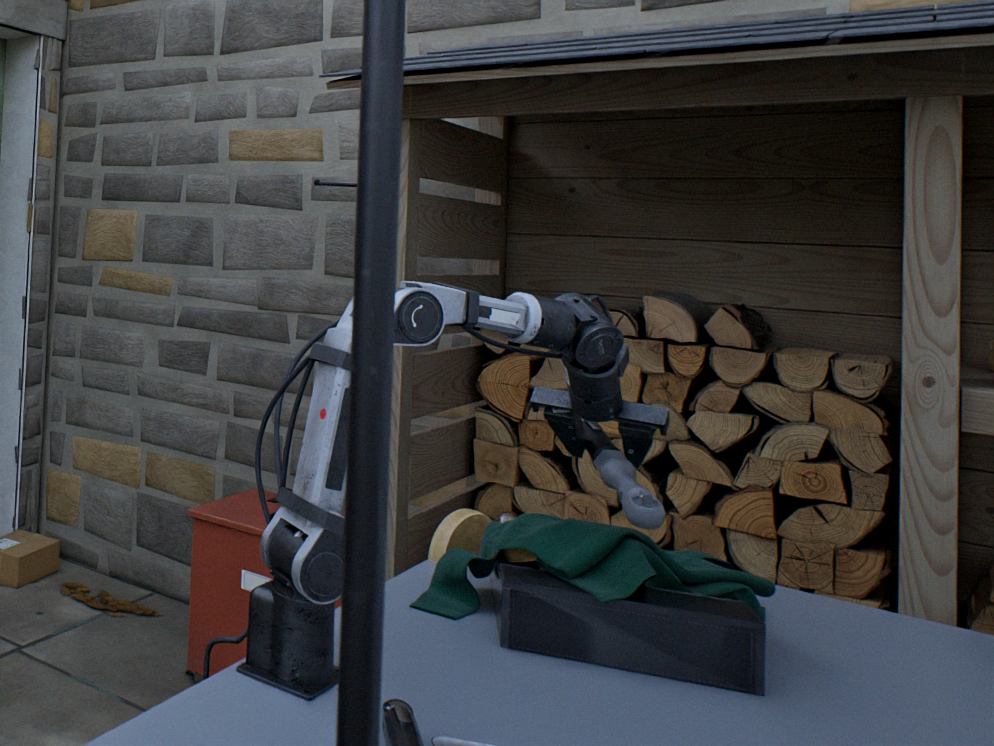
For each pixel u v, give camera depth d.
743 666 1.046
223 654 2.674
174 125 3.513
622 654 1.088
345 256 3.021
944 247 1.557
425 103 2.145
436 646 1.127
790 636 1.213
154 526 3.450
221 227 3.349
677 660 1.068
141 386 3.528
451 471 2.376
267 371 3.180
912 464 1.566
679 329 2.141
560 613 1.112
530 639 1.122
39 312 3.812
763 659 1.040
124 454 3.558
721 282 2.320
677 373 2.142
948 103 1.565
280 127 3.218
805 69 1.692
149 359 3.521
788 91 1.706
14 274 3.824
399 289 1.054
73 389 3.758
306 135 3.149
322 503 1.015
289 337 3.145
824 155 2.204
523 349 1.159
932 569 1.542
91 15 3.822
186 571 3.354
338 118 3.079
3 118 3.926
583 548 1.151
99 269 3.709
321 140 3.113
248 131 3.300
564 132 2.577
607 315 1.197
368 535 0.412
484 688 1.024
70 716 2.510
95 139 3.764
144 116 3.605
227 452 3.268
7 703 2.560
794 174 2.238
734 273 2.304
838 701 1.036
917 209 1.582
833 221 2.185
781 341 2.235
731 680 1.049
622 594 1.094
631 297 2.494
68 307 3.794
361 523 0.413
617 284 2.469
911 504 1.564
